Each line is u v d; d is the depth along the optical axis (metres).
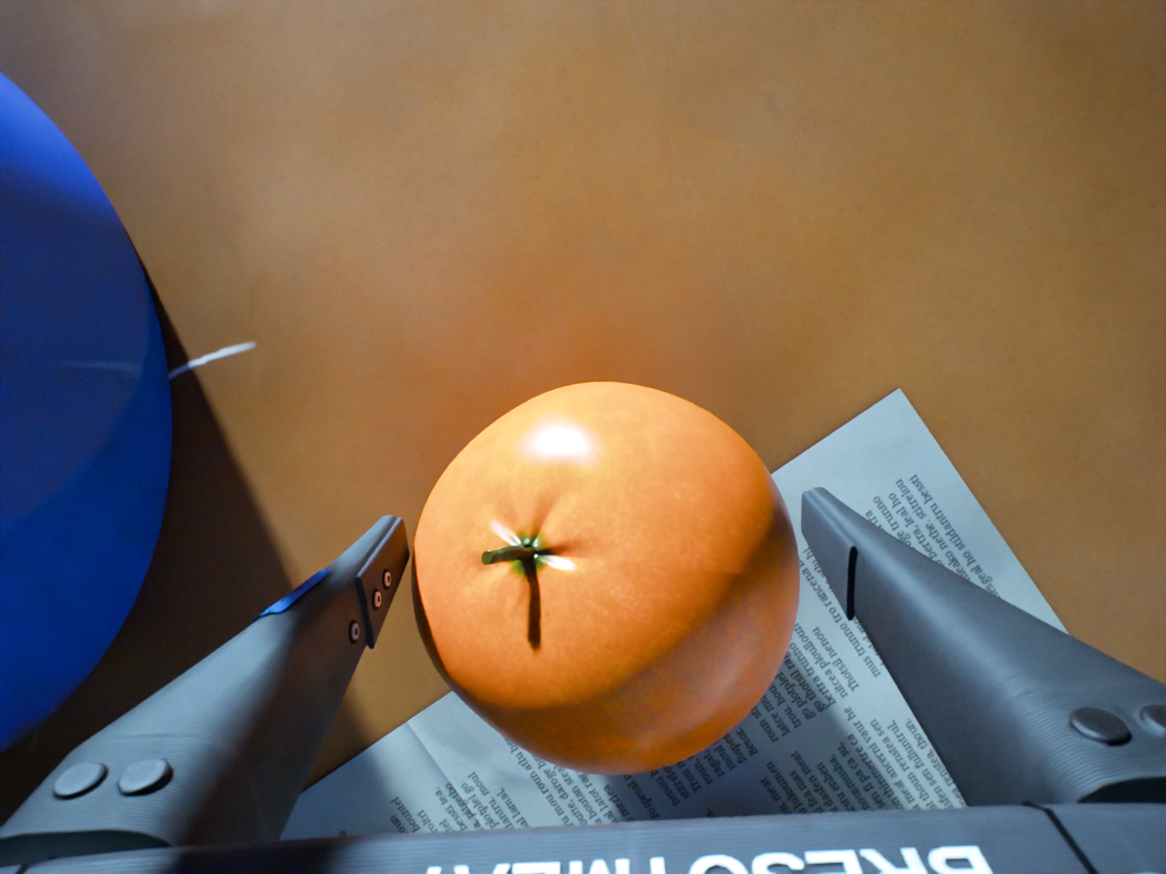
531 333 0.183
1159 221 0.174
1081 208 0.174
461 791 0.191
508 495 0.126
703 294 0.180
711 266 0.179
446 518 0.132
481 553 0.125
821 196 0.177
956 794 0.185
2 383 0.132
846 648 0.184
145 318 0.180
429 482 0.187
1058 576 0.181
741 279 0.179
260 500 0.189
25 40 0.183
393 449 0.187
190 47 0.181
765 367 0.181
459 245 0.182
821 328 0.179
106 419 0.161
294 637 0.098
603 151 0.179
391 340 0.184
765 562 0.123
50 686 0.173
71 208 0.165
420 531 0.140
